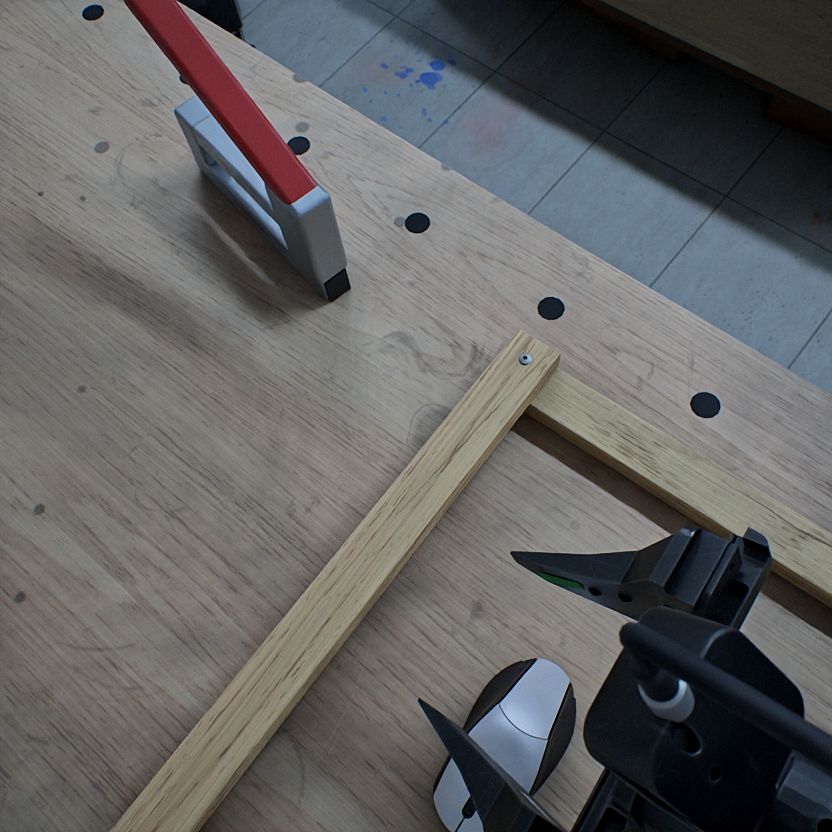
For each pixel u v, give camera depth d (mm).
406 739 444
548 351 495
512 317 548
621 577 319
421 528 454
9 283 585
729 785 210
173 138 631
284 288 569
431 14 1938
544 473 501
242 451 520
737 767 211
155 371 548
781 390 514
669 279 1601
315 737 447
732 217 1651
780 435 502
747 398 513
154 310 568
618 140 1750
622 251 1635
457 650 461
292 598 479
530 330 543
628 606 336
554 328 543
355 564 448
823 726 435
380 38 1917
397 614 471
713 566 297
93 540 502
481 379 490
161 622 478
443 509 467
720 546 300
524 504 494
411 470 469
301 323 557
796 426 504
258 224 576
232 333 557
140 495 512
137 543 499
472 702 450
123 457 523
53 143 636
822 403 509
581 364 530
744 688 153
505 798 286
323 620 437
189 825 401
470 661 458
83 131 640
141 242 593
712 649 205
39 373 553
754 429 505
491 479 502
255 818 433
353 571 447
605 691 218
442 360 538
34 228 604
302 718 452
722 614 310
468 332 546
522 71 1847
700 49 1608
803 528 460
